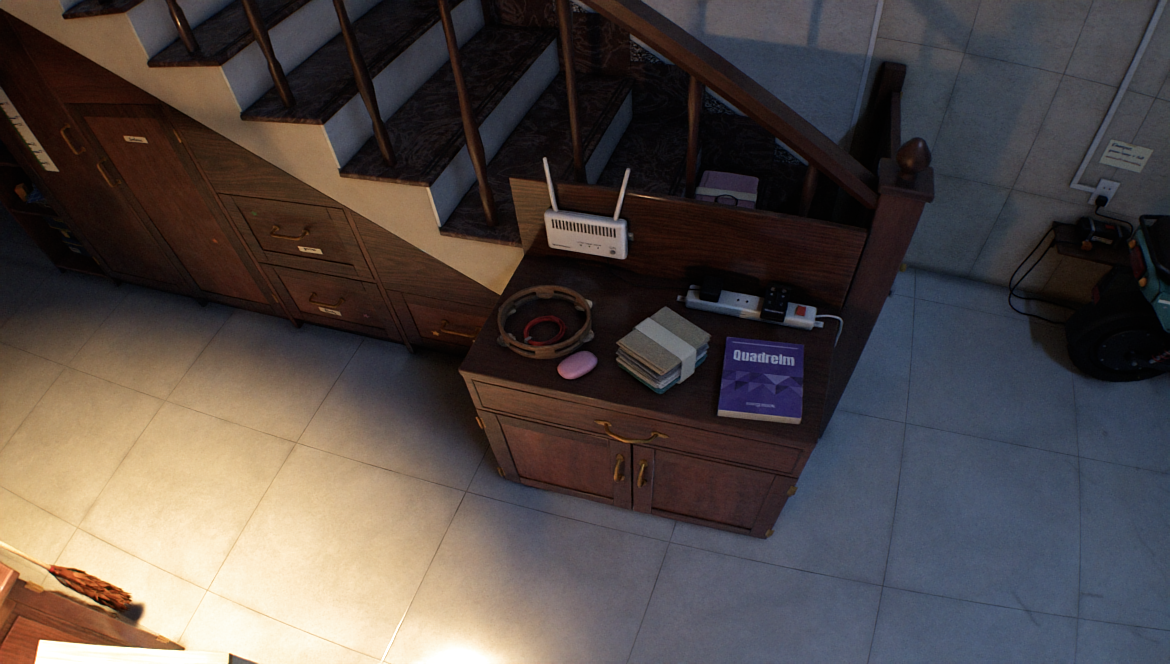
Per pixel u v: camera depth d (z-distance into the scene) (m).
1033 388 2.157
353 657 1.763
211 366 2.467
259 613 1.852
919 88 1.923
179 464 2.197
